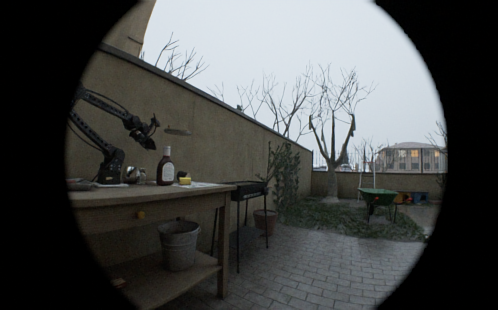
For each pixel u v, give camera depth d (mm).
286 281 1307
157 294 748
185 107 1532
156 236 1267
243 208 2371
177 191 791
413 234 2119
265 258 1689
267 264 1573
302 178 5300
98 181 758
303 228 2647
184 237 1005
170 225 1184
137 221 641
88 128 645
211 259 1175
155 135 1283
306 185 5786
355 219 3130
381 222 2871
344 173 5938
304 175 5533
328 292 1149
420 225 2367
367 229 2492
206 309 959
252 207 2589
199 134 1681
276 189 3432
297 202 4797
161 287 810
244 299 1084
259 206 2788
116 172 784
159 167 960
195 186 1020
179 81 1444
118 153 802
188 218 1553
